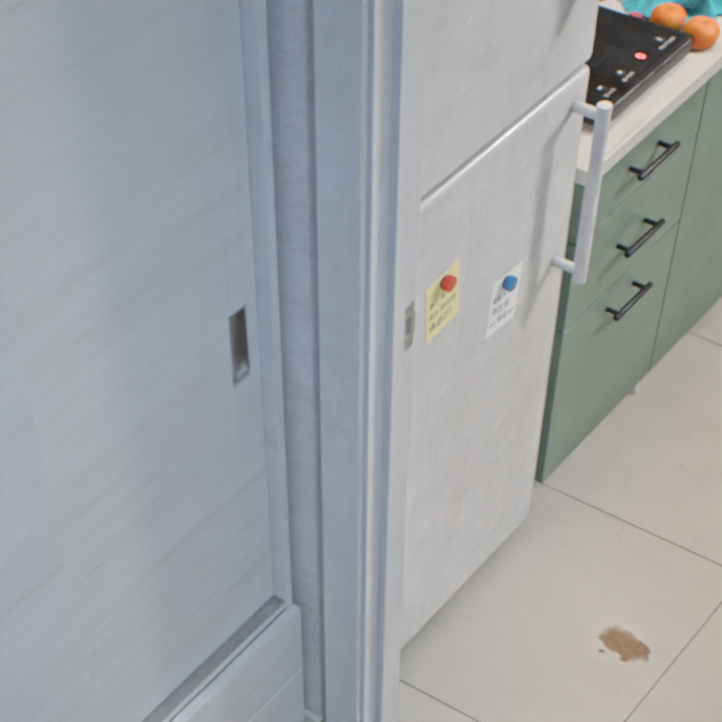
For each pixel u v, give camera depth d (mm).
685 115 2878
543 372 2899
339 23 1744
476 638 3095
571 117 2455
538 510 3302
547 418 3109
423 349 2442
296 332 2175
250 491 2380
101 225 1783
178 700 2494
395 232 1982
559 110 2409
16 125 1596
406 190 1948
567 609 3136
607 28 2811
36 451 1859
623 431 3443
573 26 2307
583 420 3262
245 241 2033
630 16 2833
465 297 2470
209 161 1886
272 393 2249
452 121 2158
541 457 3197
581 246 2605
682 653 3062
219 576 2436
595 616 3123
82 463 1987
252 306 2125
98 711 2340
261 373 2232
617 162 2733
